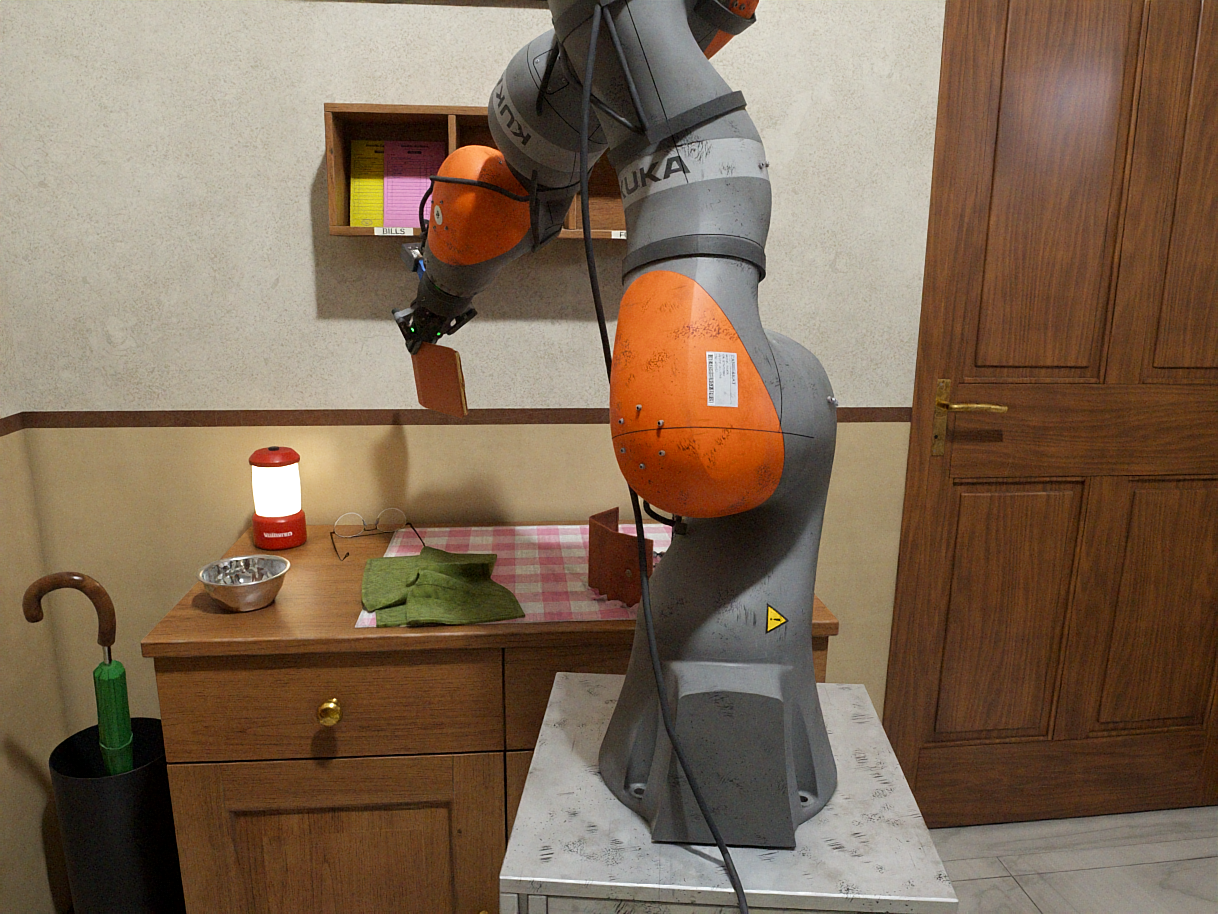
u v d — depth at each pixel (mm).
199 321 1505
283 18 1413
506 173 1040
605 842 774
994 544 1896
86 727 1647
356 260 1512
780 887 719
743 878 730
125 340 1498
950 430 1820
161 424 1537
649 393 717
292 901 1221
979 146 1693
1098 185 1741
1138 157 1734
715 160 740
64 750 1486
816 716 840
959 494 1867
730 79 1513
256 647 1118
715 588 800
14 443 1479
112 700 1327
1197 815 2095
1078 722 2023
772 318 1617
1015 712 2000
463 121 1429
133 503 1563
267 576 1270
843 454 1693
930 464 1832
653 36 722
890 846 771
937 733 1997
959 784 2024
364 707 1166
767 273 1597
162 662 1121
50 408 1509
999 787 2039
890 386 1672
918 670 1941
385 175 1456
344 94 1450
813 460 782
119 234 1459
